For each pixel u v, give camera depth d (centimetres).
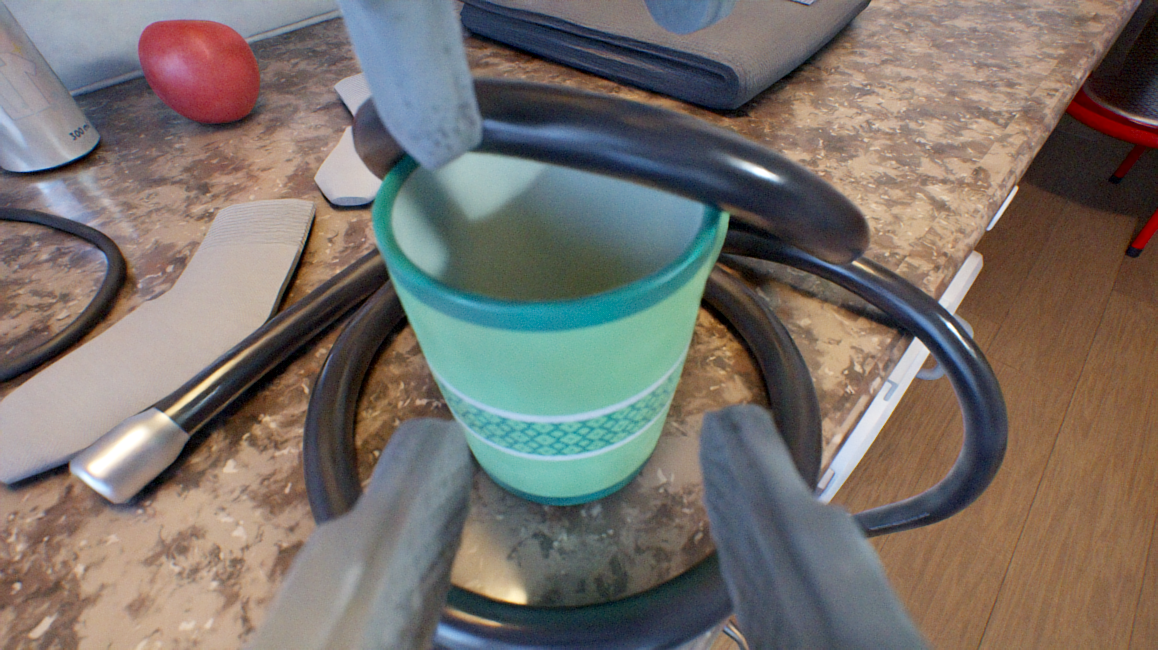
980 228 30.3
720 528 8.9
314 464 18.9
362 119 14.4
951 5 53.4
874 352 24.0
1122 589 100.4
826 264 24.9
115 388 21.9
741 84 36.4
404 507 7.8
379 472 8.7
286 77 45.1
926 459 119.0
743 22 38.8
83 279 28.4
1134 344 139.7
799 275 27.4
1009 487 114.2
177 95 36.0
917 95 40.5
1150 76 141.1
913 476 116.4
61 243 30.5
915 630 5.6
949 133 36.7
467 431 17.1
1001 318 146.7
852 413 22.2
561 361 12.2
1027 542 106.5
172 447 20.1
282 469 20.7
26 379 23.9
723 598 15.8
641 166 11.5
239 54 36.9
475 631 15.3
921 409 127.7
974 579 102.1
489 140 12.0
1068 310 148.2
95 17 42.5
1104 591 100.2
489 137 11.9
